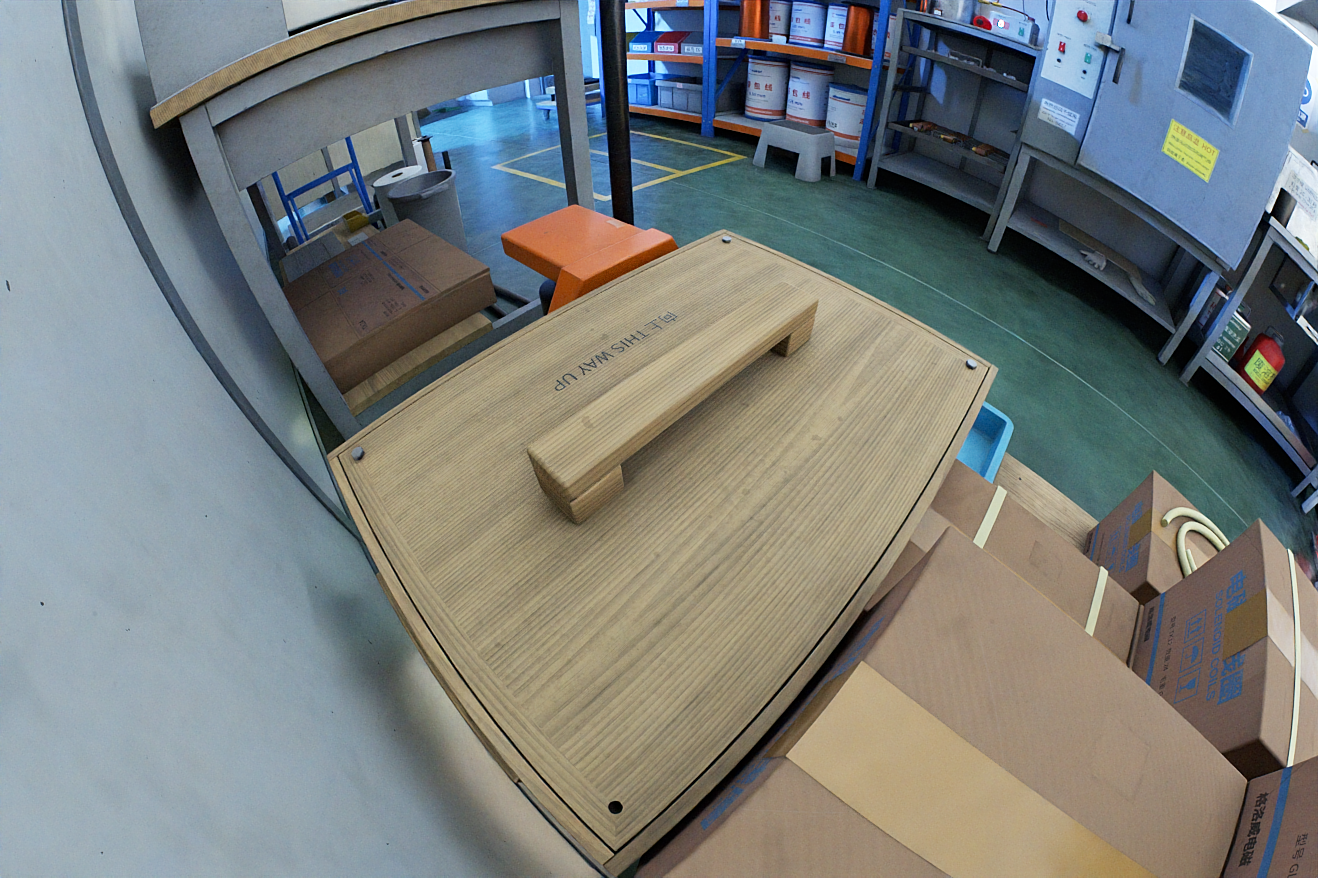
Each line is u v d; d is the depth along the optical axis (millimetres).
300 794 116
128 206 168
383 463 308
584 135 735
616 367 370
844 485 296
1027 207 1582
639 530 277
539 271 536
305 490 453
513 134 2625
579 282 471
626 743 198
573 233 547
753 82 2114
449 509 284
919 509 282
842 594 248
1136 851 75
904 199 1815
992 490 419
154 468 148
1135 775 101
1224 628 167
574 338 395
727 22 2168
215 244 495
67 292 87
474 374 368
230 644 144
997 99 1484
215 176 330
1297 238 411
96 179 114
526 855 254
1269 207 509
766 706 213
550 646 230
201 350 289
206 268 401
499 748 192
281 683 168
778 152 2099
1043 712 133
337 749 172
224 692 117
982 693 144
